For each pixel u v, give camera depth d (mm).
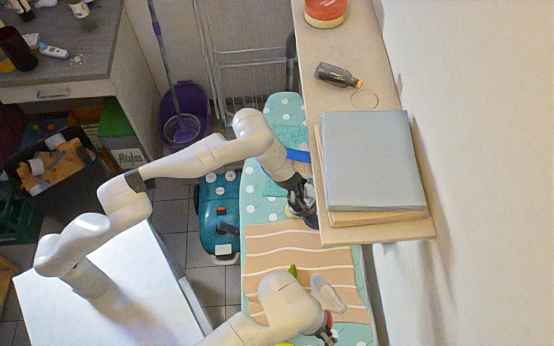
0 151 2431
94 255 1532
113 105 2406
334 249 1378
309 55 1027
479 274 622
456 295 715
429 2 729
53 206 2120
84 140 2286
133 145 2385
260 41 2438
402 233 784
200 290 2226
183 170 928
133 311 1423
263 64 2587
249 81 2702
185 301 1430
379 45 1032
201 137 2405
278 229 1422
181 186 2553
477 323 643
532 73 456
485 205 586
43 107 2793
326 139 835
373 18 1082
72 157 2121
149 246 1538
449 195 710
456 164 672
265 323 1271
